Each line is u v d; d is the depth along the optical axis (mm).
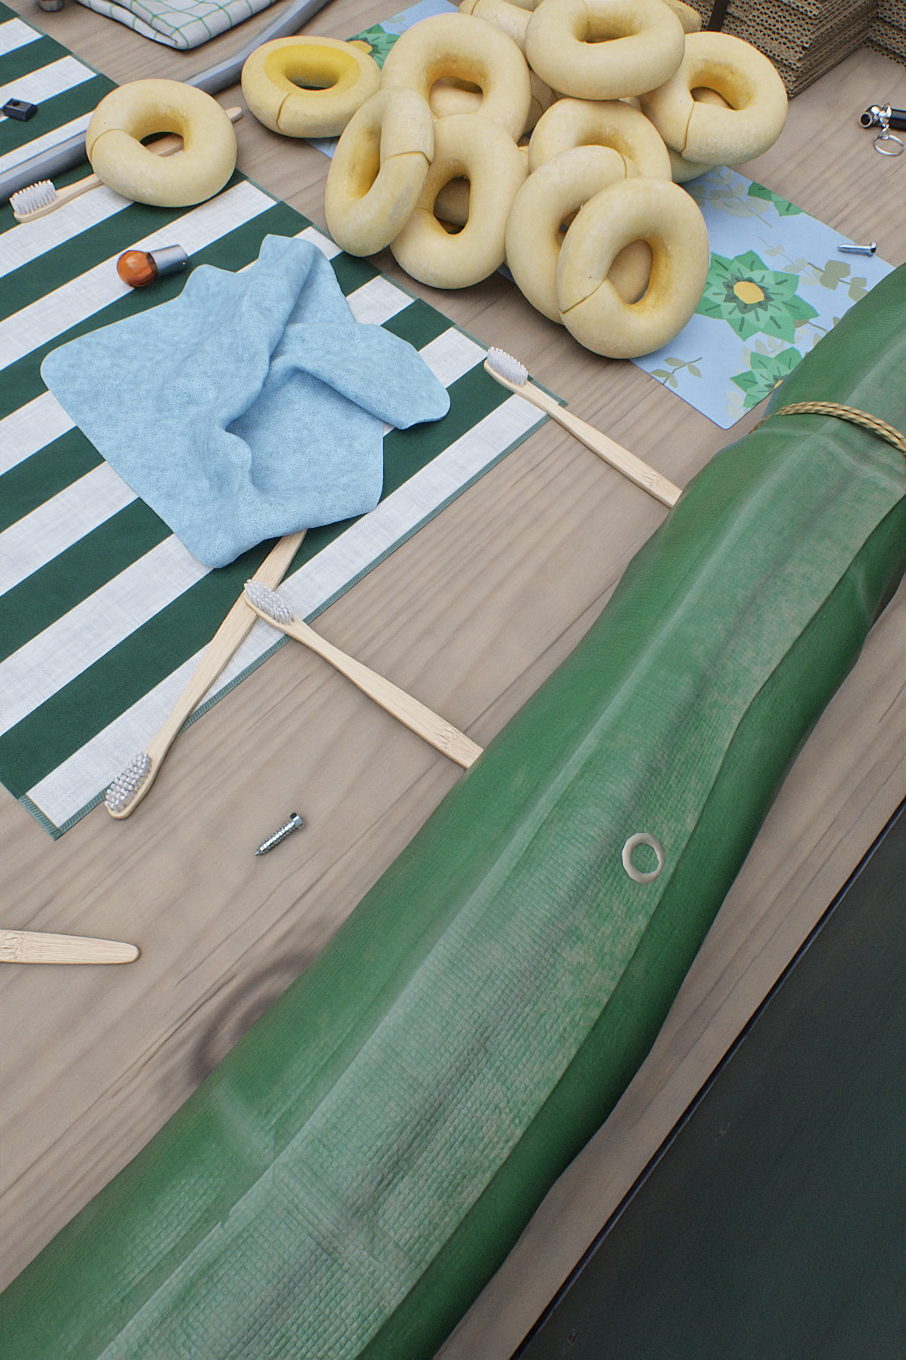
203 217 612
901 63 755
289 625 466
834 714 477
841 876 438
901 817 444
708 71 606
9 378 538
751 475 411
